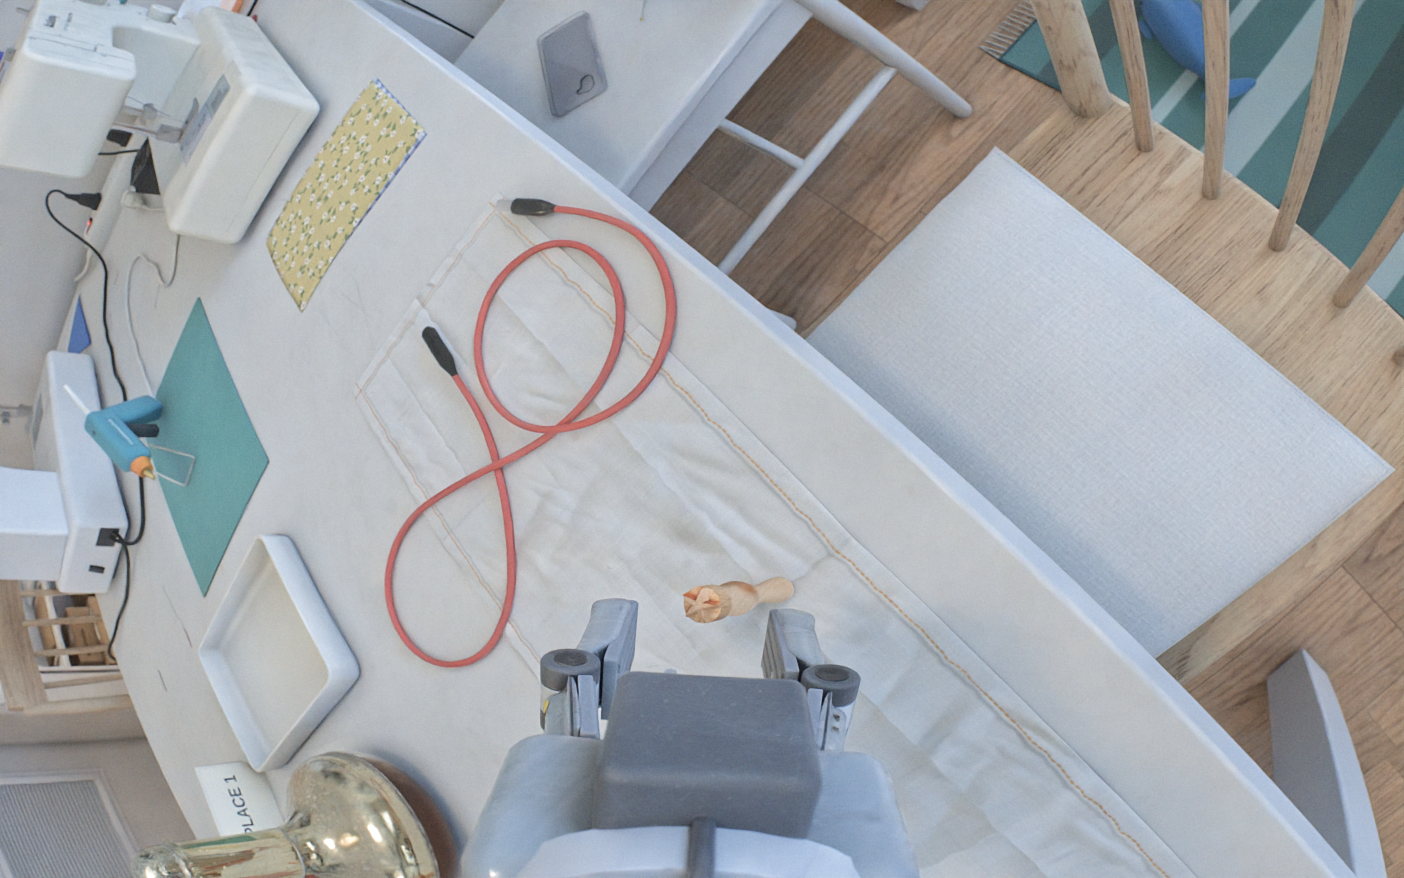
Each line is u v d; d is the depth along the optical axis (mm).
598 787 105
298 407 554
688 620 338
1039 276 441
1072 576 406
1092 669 239
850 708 195
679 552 345
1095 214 518
